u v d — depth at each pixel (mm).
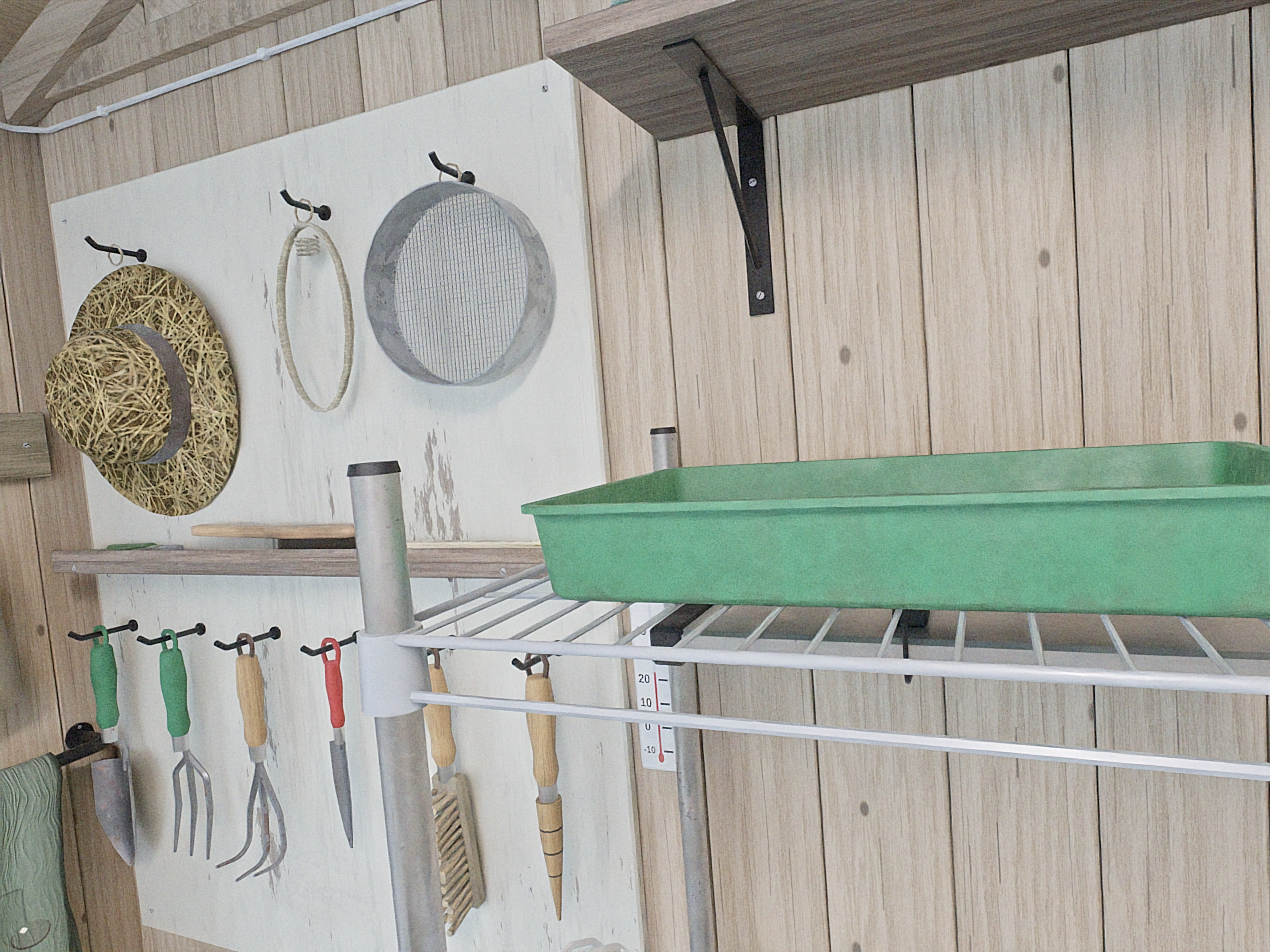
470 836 884
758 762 791
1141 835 662
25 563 1102
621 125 786
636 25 538
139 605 1117
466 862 885
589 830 854
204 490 1036
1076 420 652
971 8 547
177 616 1087
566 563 429
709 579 398
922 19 558
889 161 690
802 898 787
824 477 590
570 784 858
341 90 918
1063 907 691
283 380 969
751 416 761
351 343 879
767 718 783
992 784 705
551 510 419
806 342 733
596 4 784
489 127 821
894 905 750
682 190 767
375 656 394
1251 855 632
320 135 910
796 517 374
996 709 698
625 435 816
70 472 1161
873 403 715
